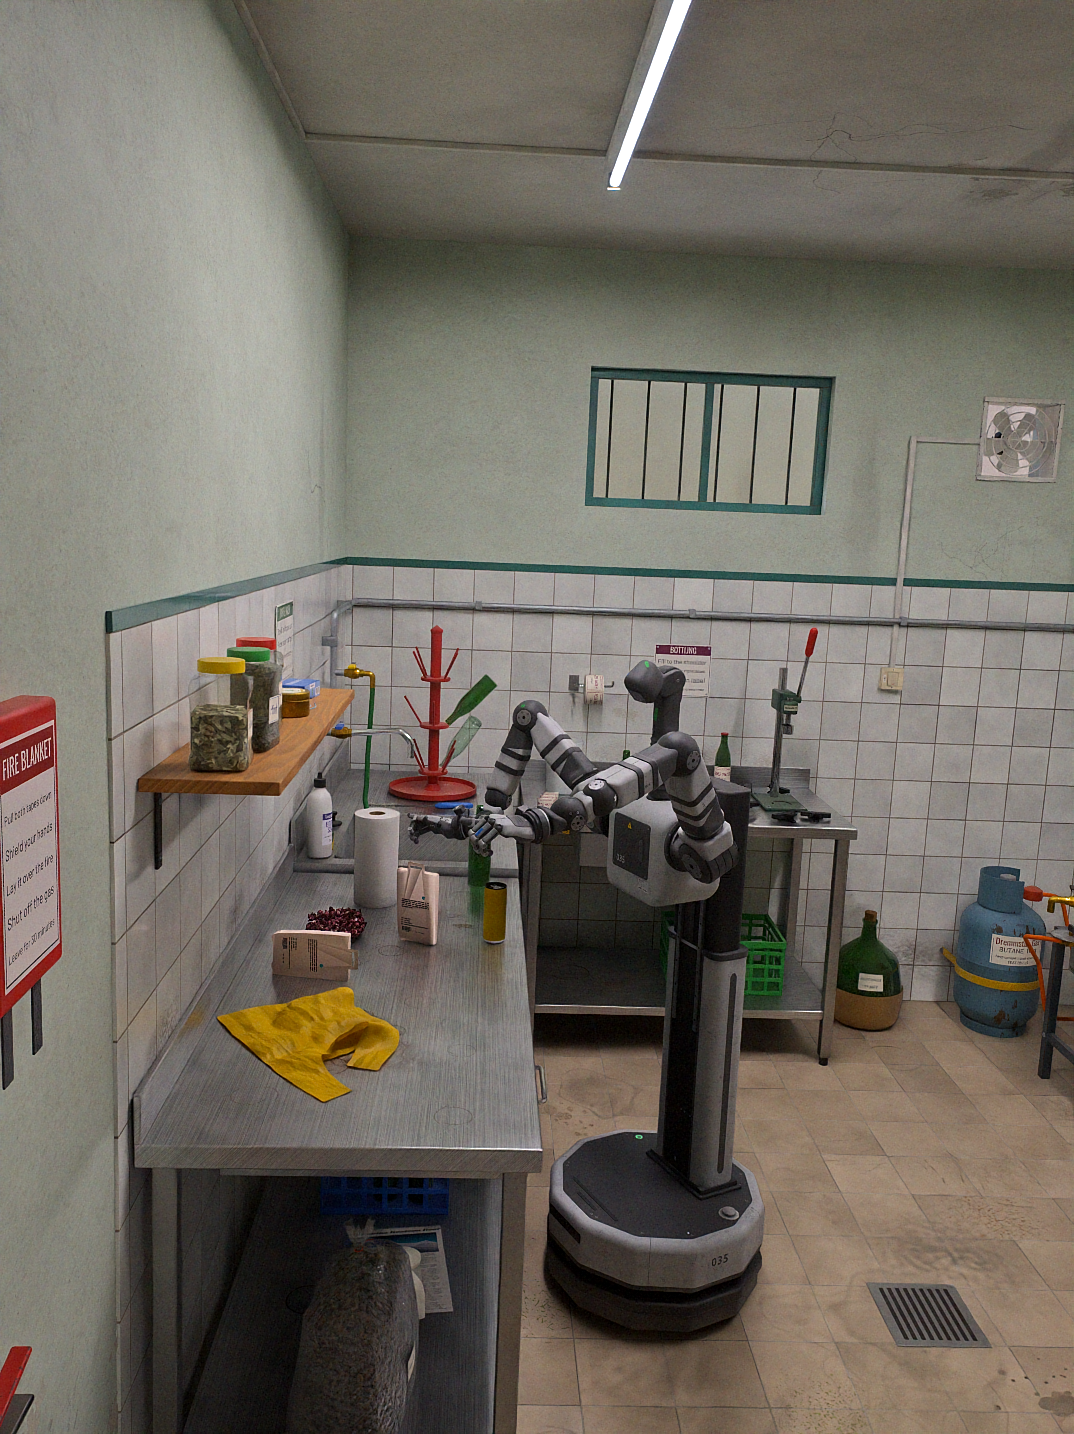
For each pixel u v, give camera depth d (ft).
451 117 9.385
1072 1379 8.492
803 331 13.781
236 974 8.001
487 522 14.009
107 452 5.185
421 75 8.540
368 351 13.629
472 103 9.056
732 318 13.725
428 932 8.663
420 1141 5.949
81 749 4.970
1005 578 14.365
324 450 11.977
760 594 14.262
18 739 3.908
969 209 11.417
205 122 6.753
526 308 13.617
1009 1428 7.998
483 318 13.617
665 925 13.925
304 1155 5.866
